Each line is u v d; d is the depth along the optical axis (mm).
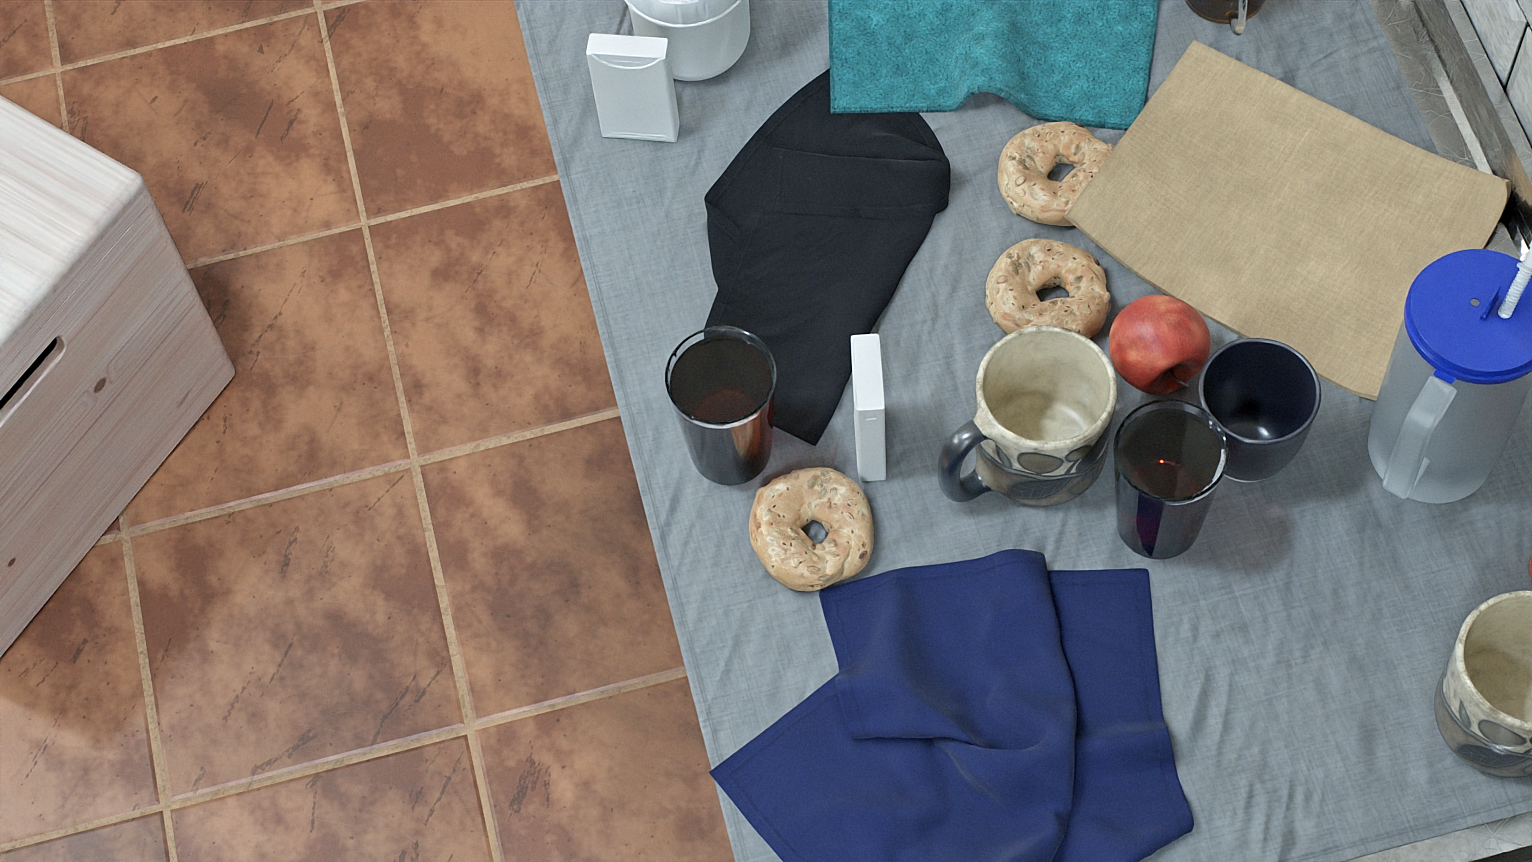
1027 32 2021
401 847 2669
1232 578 1801
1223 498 1831
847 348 1892
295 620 2799
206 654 2786
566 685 2745
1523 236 1911
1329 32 2018
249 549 2843
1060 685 1755
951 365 1895
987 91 1974
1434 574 1794
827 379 1888
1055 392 1860
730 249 1946
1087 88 2000
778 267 1939
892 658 1757
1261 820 1716
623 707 2729
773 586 1818
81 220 2569
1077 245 1938
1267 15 2029
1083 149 1952
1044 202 1925
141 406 2798
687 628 1806
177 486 2886
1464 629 1663
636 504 2843
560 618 2783
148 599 2821
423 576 2816
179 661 2784
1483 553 1799
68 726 2755
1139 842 1698
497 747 2715
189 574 2833
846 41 2035
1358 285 1903
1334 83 1995
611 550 2818
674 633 2767
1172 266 1915
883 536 1831
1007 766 1711
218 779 2716
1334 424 1854
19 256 2553
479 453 2885
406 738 2727
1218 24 2028
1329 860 1700
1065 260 1902
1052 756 1711
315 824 2686
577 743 2712
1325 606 1787
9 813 2711
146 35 3191
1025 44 2014
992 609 1785
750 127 2006
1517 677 1745
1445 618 1777
